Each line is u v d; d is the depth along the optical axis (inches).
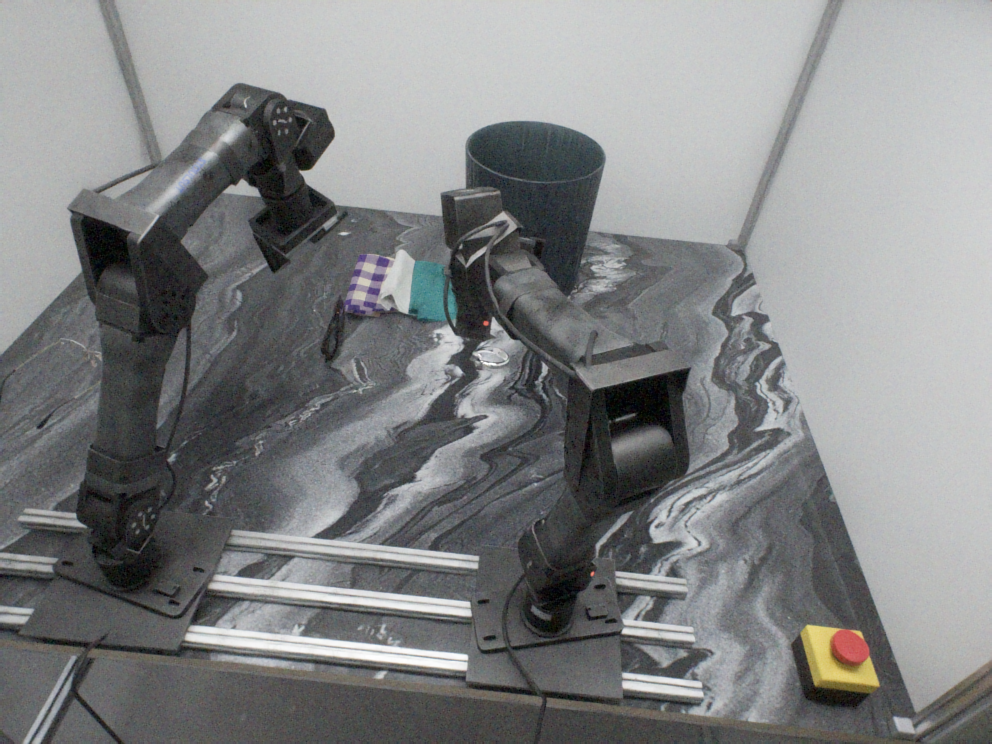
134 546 30.43
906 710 32.05
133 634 31.09
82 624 31.28
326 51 53.49
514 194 43.77
